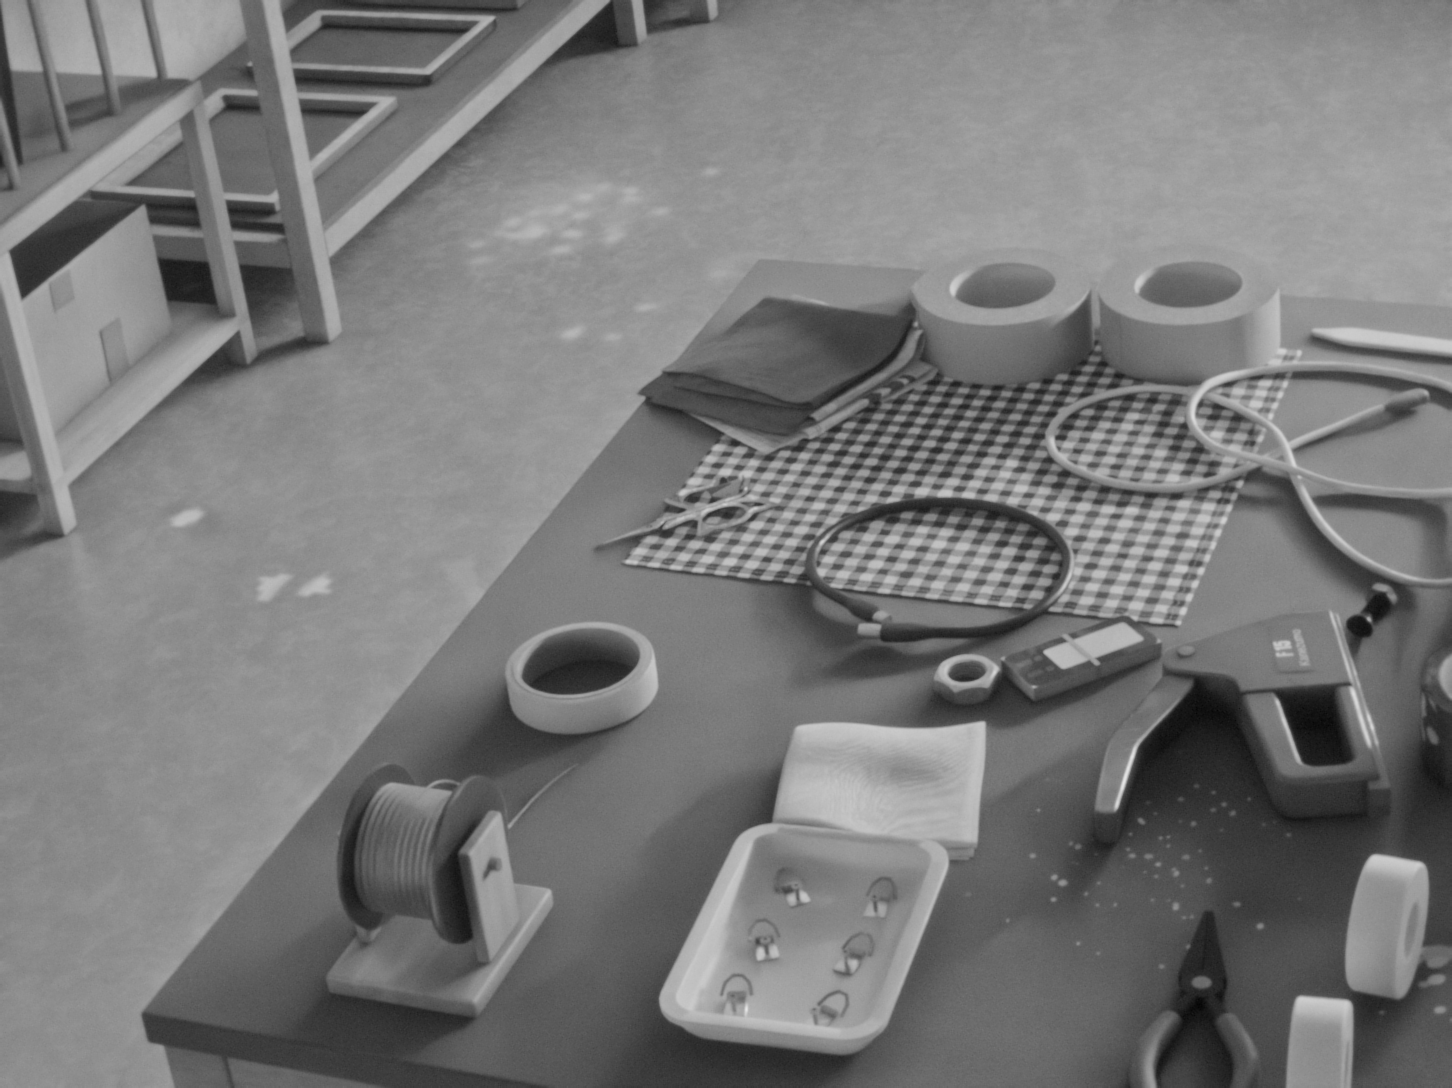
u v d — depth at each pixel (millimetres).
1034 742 1706
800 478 2006
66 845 3229
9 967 3047
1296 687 1675
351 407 4080
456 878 1539
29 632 3638
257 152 4484
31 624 3654
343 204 4273
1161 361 2059
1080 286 2108
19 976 3032
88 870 3183
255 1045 1554
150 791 3304
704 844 1654
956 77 4903
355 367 4188
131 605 3669
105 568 3758
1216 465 1962
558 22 4878
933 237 4364
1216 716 1710
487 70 4685
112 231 4001
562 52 5200
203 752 3361
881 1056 1482
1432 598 1795
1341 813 1610
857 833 1611
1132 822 1630
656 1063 1495
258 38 4037
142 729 3417
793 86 4945
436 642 3516
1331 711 1682
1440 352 2061
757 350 2154
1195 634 1788
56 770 3361
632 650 1812
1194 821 1624
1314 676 1682
